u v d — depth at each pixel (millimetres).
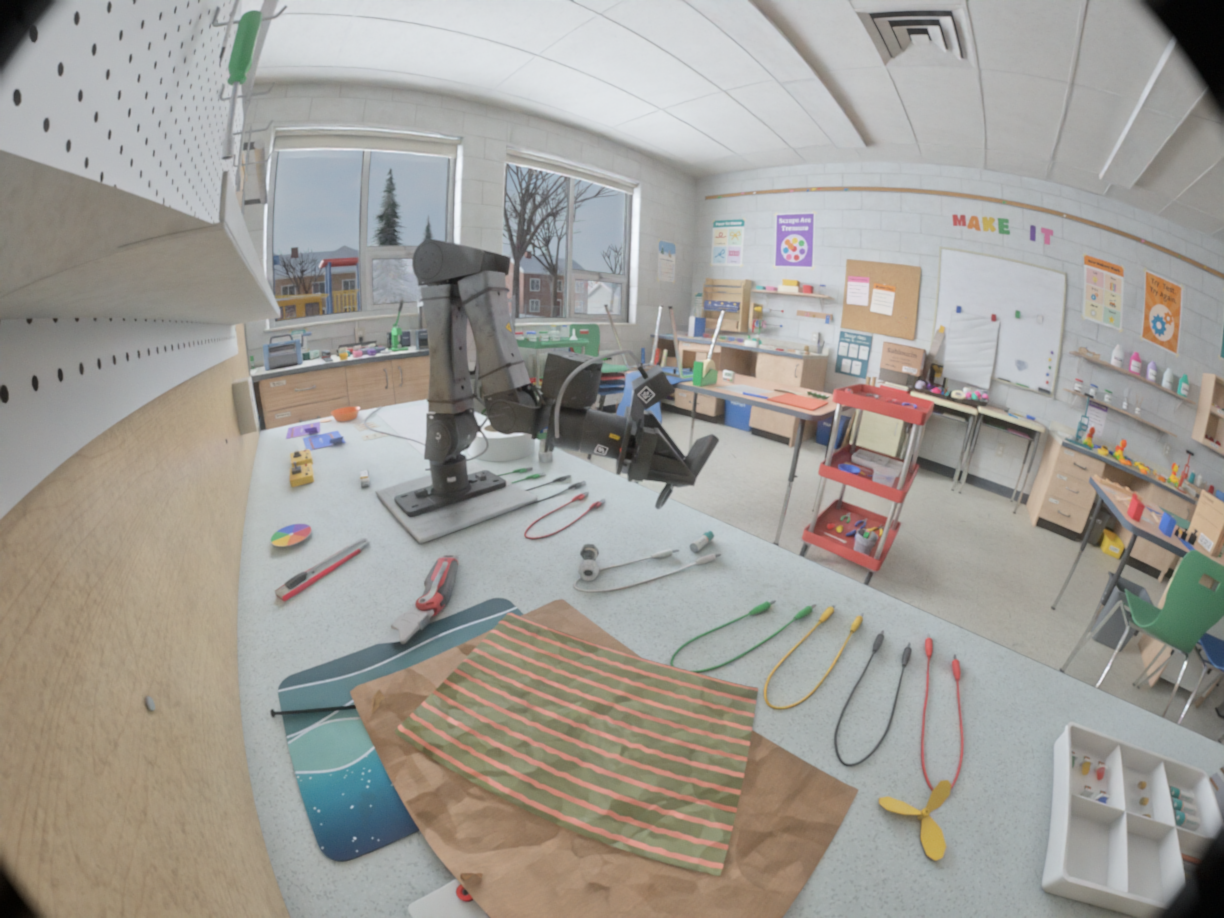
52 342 57
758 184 3654
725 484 2709
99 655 83
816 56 1440
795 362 3288
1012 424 2374
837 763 246
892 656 348
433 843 184
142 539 171
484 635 390
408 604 427
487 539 571
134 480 174
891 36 1005
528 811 223
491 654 364
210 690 203
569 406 539
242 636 329
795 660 362
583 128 2996
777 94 2020
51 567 64
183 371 256
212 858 83
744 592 471
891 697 299
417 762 247
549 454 859
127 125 67
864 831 184
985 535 1981
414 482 718
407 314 2697
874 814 195
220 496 428
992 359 2423
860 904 131
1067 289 1703
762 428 3701
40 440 53
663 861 188
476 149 2551
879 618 407
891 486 1584
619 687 336
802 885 156
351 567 479
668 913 148
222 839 104
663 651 383
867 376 3167
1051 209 1556
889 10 810
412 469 805
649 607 447
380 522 595
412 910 133
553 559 533
